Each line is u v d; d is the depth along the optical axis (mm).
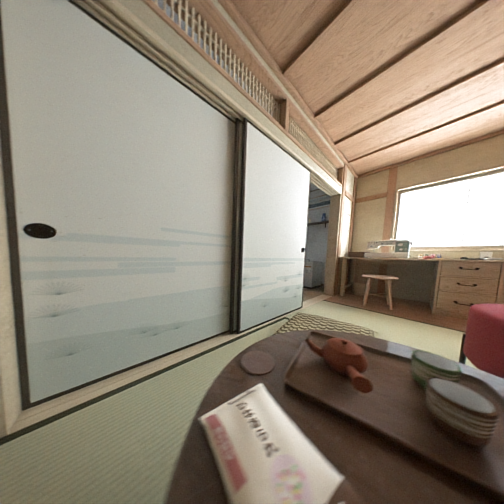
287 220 1304
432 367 309
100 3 521
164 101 704
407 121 1410
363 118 1390
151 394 580
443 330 1156
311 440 235
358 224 2387
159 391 593
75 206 550
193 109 791
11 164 459
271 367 383
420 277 1914
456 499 180
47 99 493
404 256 1716
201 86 765
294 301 1488
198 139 820
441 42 893
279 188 1200
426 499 180
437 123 1425
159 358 777
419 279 1920
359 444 231
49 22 484
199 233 865
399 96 1195
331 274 2120
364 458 215
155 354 764
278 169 1174
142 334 720
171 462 392
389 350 470
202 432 243
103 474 368
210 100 834
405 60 961
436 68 1015
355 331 998
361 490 186
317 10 787
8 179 458
